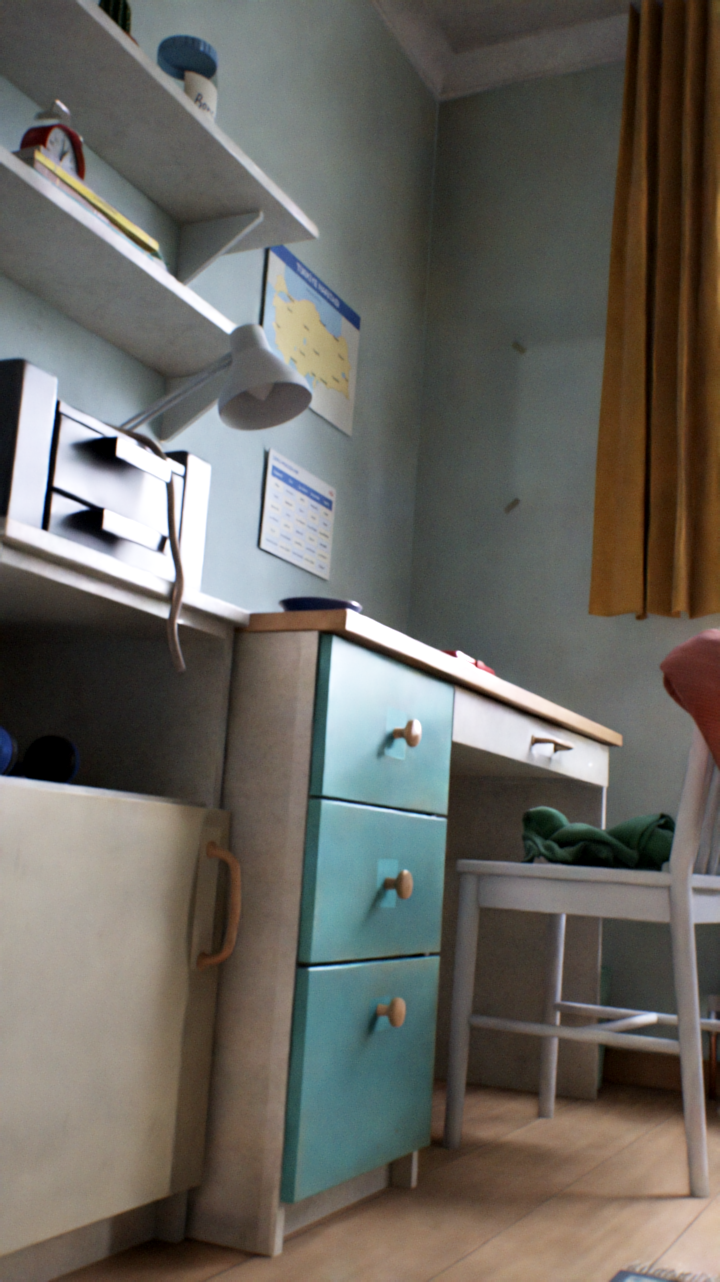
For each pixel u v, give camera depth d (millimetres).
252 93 2578
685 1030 1855
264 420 1857
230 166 2122
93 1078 1283
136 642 1619
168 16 2312
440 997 2709
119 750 1599
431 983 1779
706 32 3061
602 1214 1678
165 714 1579
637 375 2885
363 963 1594
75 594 1343
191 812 1451
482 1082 2635
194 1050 1447
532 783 2707
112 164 2139
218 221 2298
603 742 2602
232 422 1830
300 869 1488
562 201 3250
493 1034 2644
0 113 1906
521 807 2710
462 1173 1855
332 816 1520
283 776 1521
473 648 3124
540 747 2240
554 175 3274
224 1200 1451
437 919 1804
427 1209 1648
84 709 1636
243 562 2508
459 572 3180
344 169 2950
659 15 3118
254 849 1520
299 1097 1437
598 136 3240
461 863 2083
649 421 2942
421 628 3197
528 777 2700
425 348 3345
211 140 2048
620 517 2859
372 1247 1470
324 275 2848
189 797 1541
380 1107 1622
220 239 2288
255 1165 1442
